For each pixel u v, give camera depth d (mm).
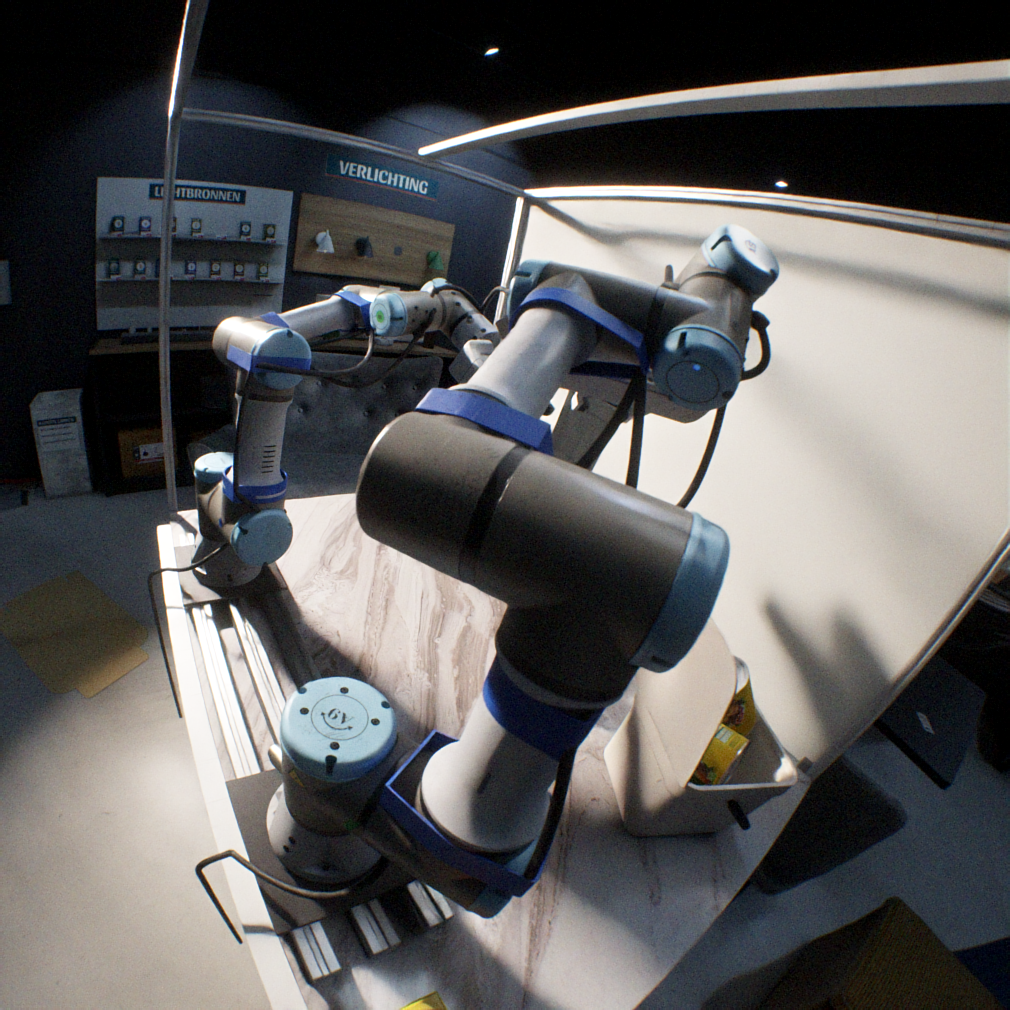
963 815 1136
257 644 662
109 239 2115
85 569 1956
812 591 571
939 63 1237
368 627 778
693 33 2416
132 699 1418
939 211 1571
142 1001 675
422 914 370
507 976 338
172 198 650
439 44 2220
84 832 988
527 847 260
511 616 213
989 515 334
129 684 1469
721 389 253
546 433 219
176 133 586
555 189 851
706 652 352
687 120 2825
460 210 3065
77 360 2403
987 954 562
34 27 1260
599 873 440
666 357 262
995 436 317
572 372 318
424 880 277
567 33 2449
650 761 469
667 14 2363
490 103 2627
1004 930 712
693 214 622
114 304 2337
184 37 323
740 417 647
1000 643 1103
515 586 195
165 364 816
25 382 2288
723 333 239
